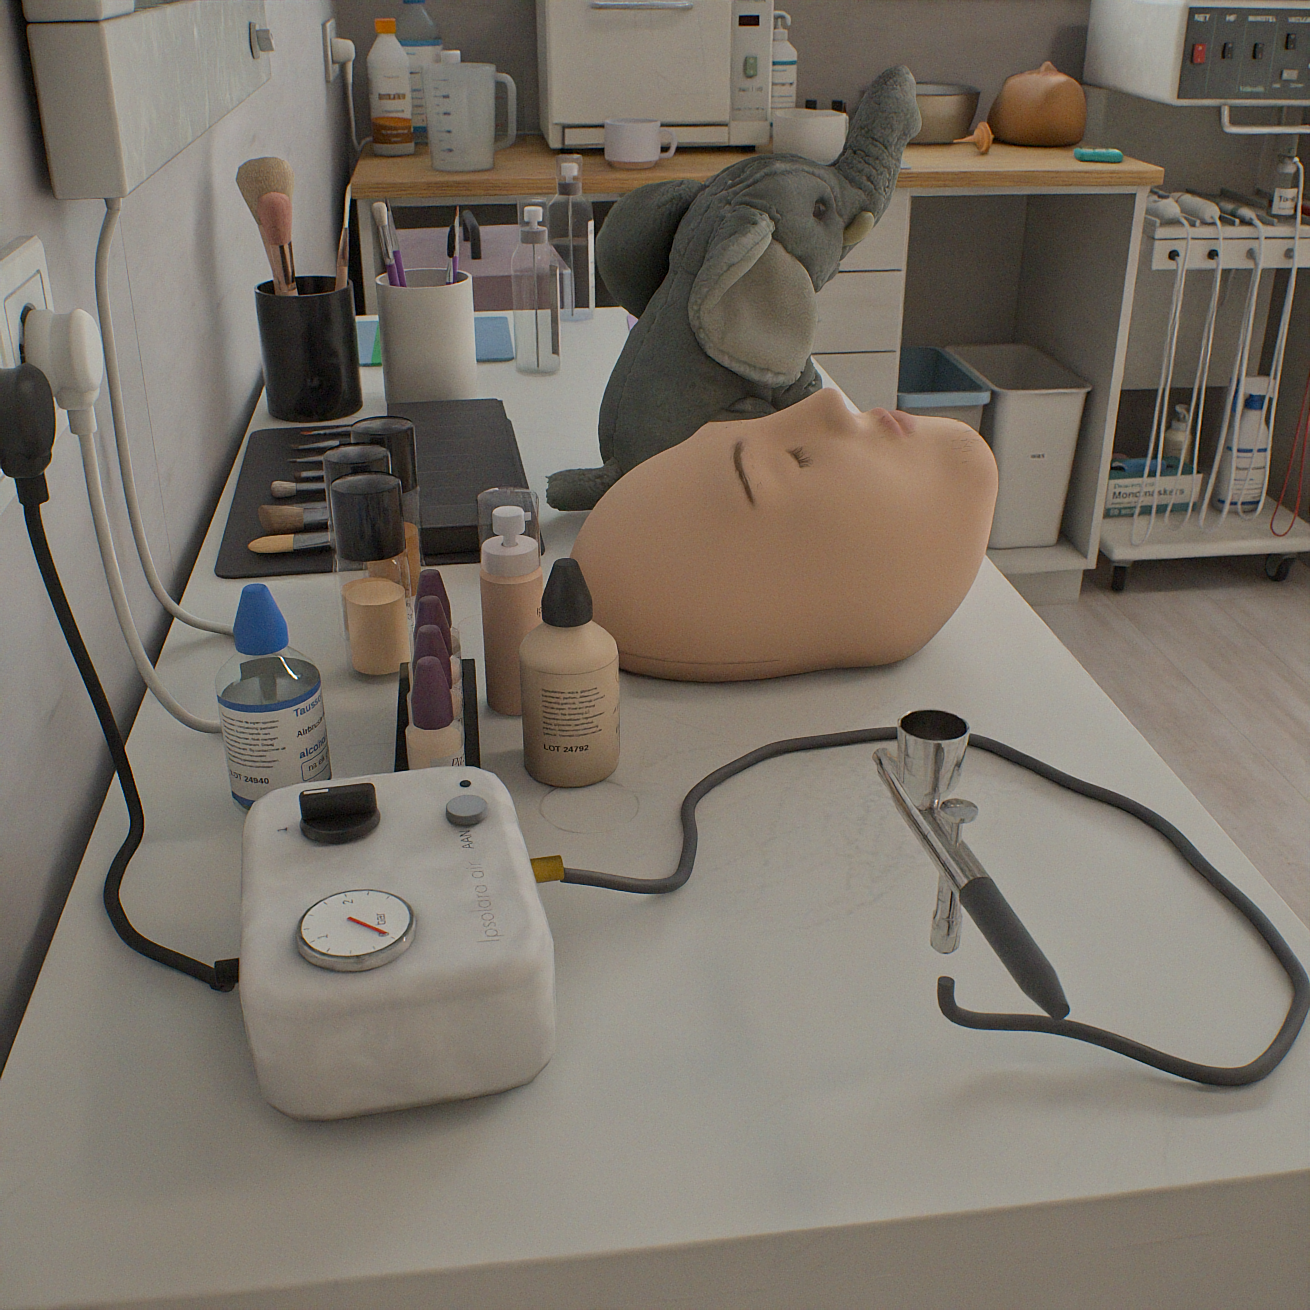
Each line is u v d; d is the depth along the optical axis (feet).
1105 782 2.163
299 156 5.767
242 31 3.400
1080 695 2.410
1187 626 8.492
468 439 3.398
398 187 6.923
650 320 3.055
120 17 2.153
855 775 2.182
